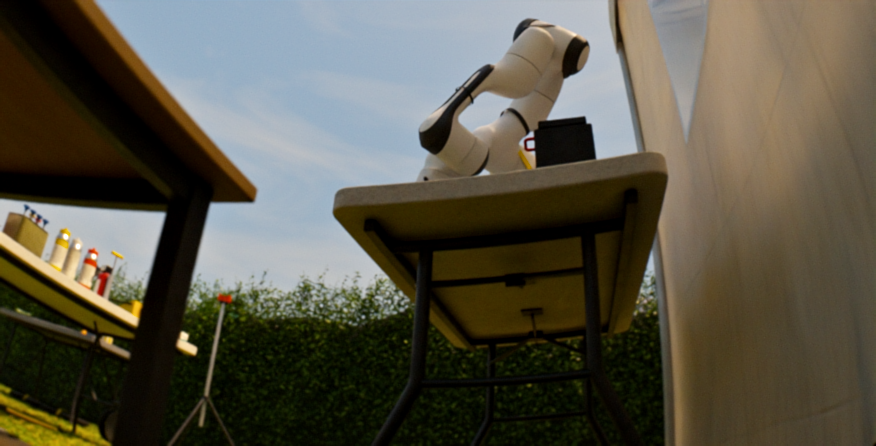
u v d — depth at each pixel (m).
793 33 0.620
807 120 0.585
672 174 1.593
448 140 1.307
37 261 1.852
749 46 0.809
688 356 1.278
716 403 0.922
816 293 0.517
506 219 0.998
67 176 0.578
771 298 0.686
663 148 1.728
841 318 0.432
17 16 0.349
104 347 3.302
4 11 0.338
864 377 0.342
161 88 0.446
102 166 0.541
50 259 2.039
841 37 0.478
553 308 1.409
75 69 0.398
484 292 1.311
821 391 0.438
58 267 2.036
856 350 0.377
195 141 0.478
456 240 1.046
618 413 0.707
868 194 0.411
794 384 0.529
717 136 1.049
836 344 0.430
